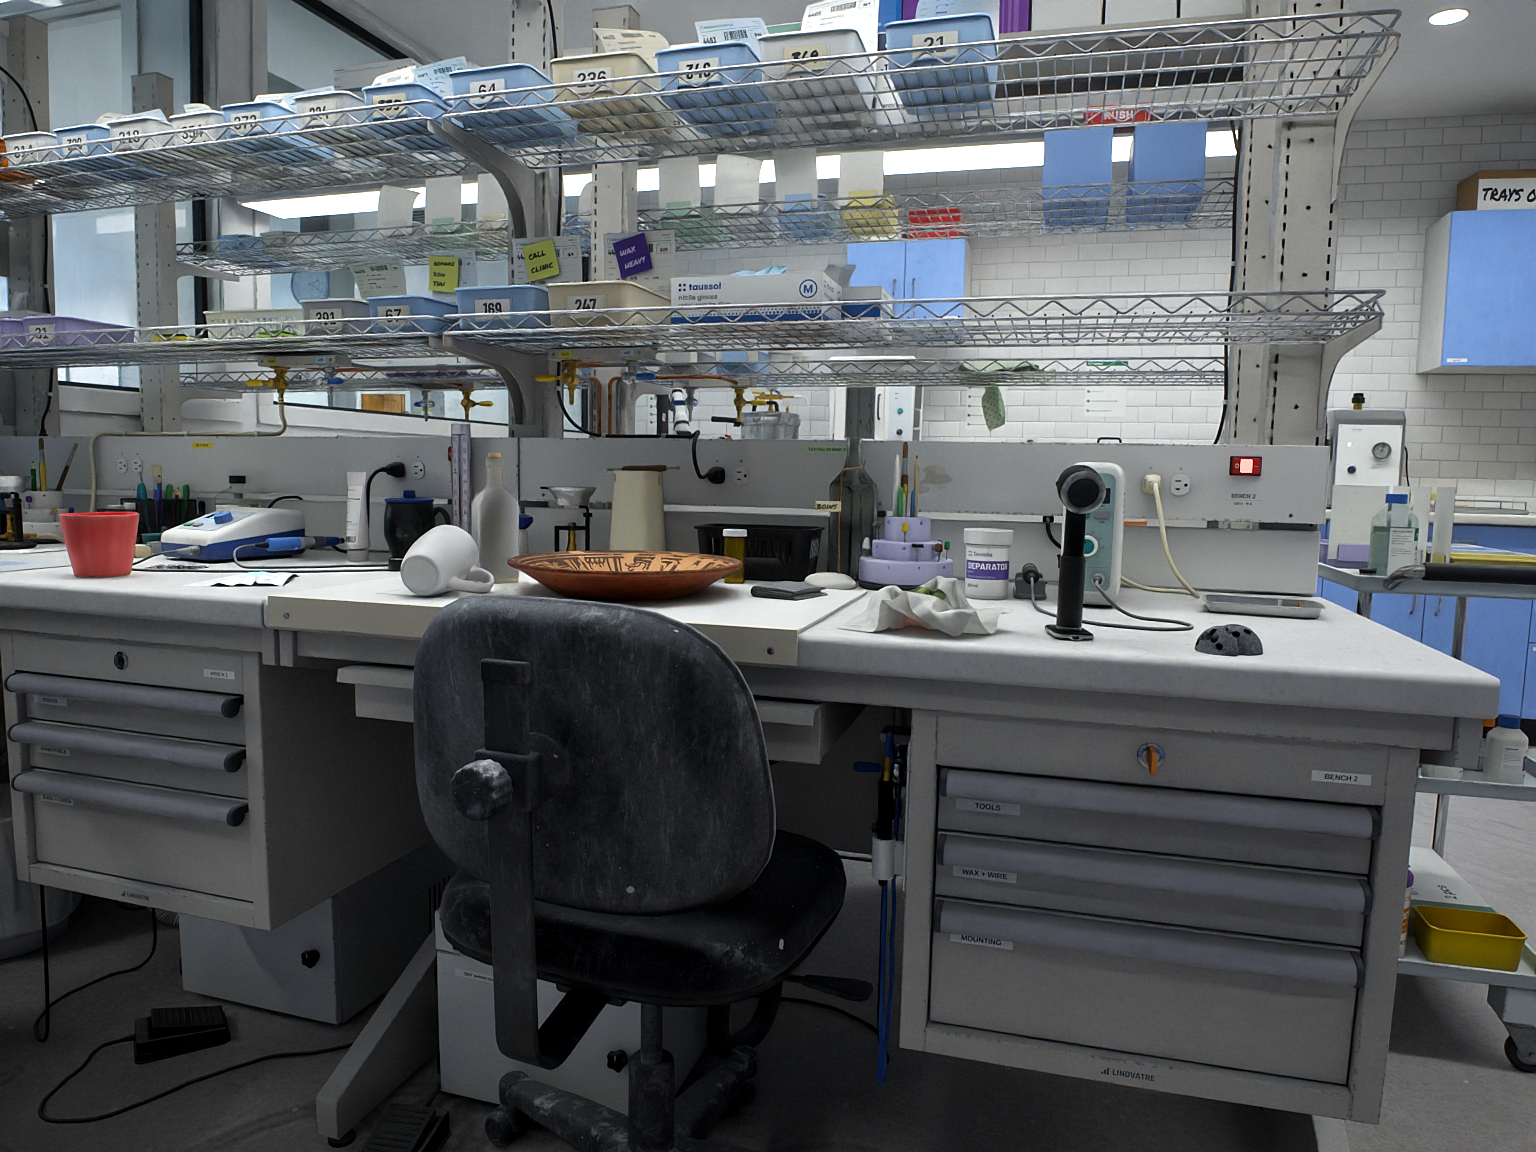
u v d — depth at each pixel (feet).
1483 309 13.028
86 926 7.032
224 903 4.651
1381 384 14.377
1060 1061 3.590
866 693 3.625
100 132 5.961
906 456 5.130
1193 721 3.315
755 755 3.225
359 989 5.962
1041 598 4.730
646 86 5.097
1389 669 3.091
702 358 7.764
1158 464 5.171
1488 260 12.955
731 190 7.505
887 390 14.918
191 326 5.786
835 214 7.728
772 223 7.368
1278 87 5.046
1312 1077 3.384
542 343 5.666
